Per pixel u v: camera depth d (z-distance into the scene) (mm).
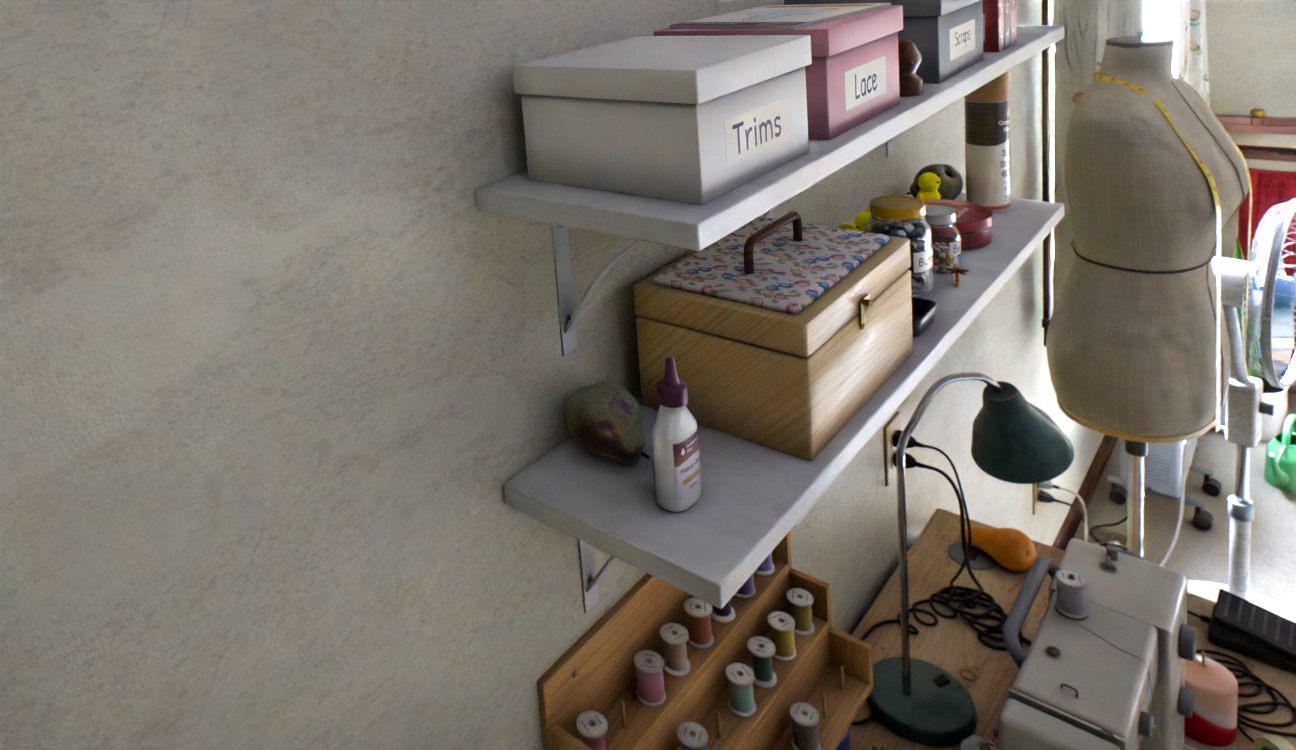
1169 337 1618
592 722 936
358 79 739
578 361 959
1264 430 3000
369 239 752
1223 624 1379
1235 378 2160
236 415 668
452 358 825
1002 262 1280
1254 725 1228
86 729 595
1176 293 1627
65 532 581
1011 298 2150
